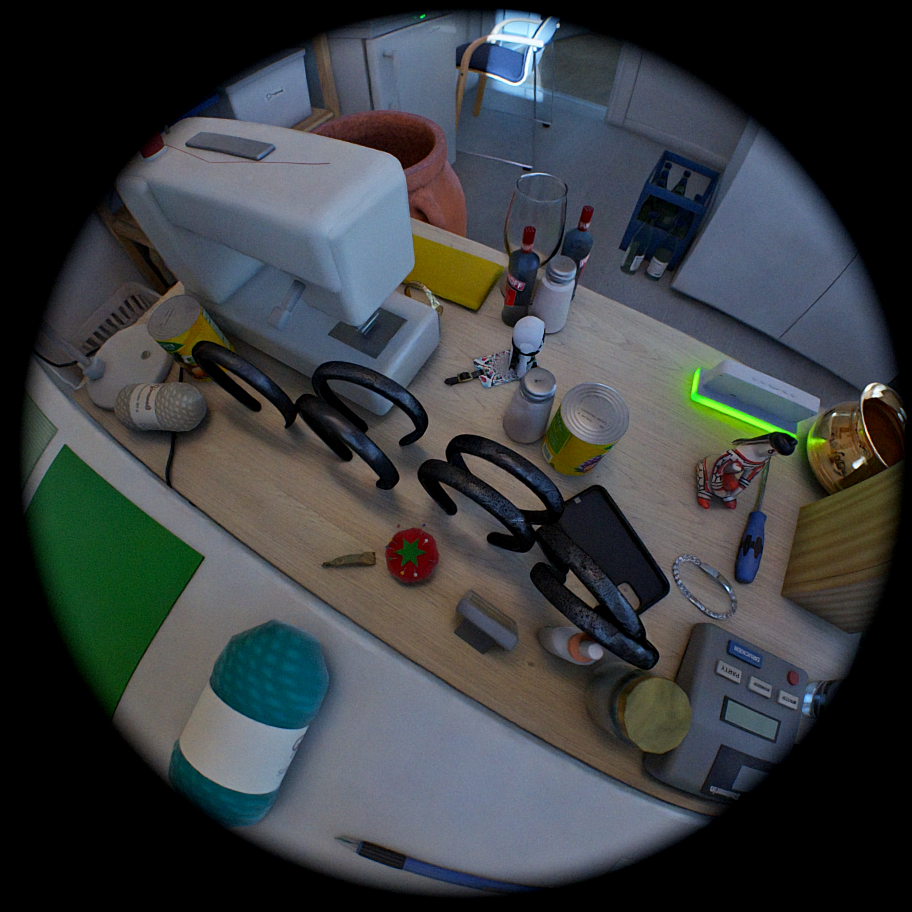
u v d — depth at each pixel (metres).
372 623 0.419
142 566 0.263
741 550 0.443
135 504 0.283
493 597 0.432
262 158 0.307
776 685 0.356
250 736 0.175
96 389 0.512
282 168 0.299
